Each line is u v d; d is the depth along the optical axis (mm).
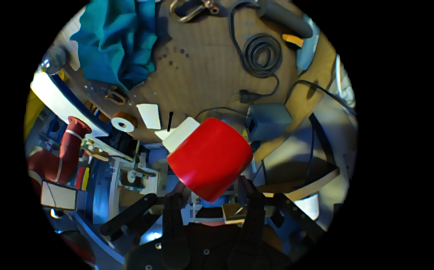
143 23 85
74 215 1125
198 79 194
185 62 161
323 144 107
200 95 233
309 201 75
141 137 428
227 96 230
